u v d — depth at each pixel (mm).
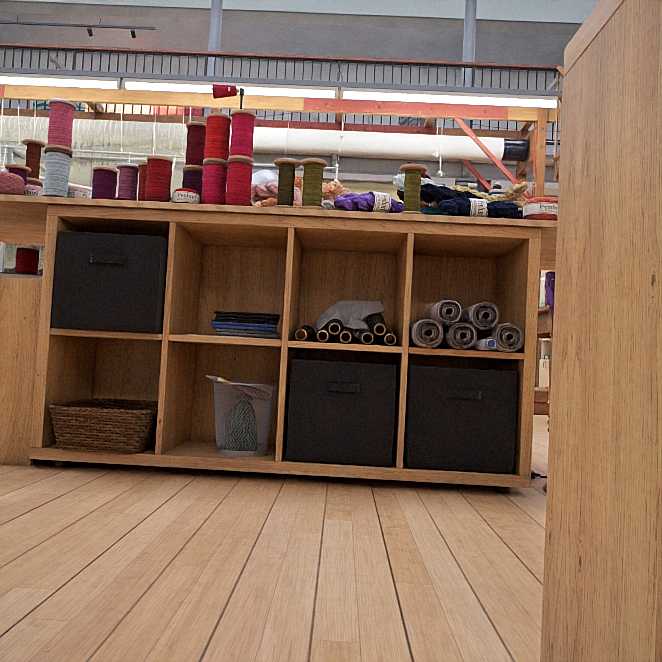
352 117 13212
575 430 704
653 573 518
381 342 2052
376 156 9203
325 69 13268
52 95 5959
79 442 1929
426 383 1941
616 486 595
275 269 2346
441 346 2107
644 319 557
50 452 1949
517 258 2061
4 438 1986
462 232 1947
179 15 11827
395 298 2297
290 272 1958
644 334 555
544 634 770
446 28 11698
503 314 2203
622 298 603
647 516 533
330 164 9305
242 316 2002
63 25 11961
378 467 1925
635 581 548
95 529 1331
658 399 525
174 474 1969
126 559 1152
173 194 2015
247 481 1921
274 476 2024
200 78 5497
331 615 950
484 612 994
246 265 2349
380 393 1942
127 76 5513
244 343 1952
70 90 5957
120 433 1918
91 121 6190
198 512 1518
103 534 1299
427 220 1933
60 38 12823
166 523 1406
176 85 5504
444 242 2074
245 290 2345
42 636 832
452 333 1893
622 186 616
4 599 944
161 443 1945
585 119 724
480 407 1933
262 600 994
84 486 1733
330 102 5888
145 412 1925
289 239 1962
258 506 1611
